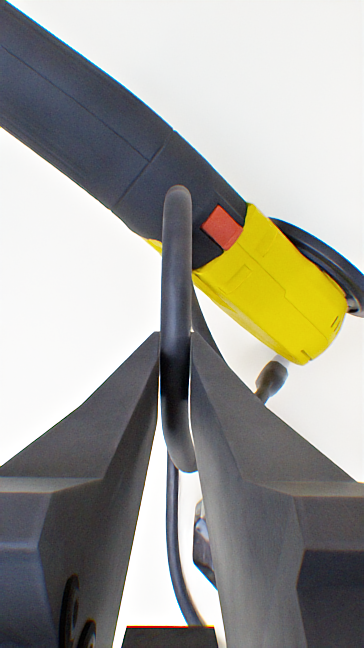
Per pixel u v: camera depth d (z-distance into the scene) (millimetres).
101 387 97
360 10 304
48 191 308
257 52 306
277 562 58
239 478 74
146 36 310
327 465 76
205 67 307
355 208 297
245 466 75
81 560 65
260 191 301
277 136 302
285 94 303
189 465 145
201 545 253
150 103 308
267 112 303
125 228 304
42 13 315
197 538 254
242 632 79
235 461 76
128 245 303
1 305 305
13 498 51
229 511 82
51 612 52
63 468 74
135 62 310
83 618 69
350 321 293
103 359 299
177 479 287
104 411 89
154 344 117
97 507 71
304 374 293
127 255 303
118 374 102
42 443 80
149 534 292
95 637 74
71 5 314
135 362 108
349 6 305
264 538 63
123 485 87
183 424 126
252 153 302
